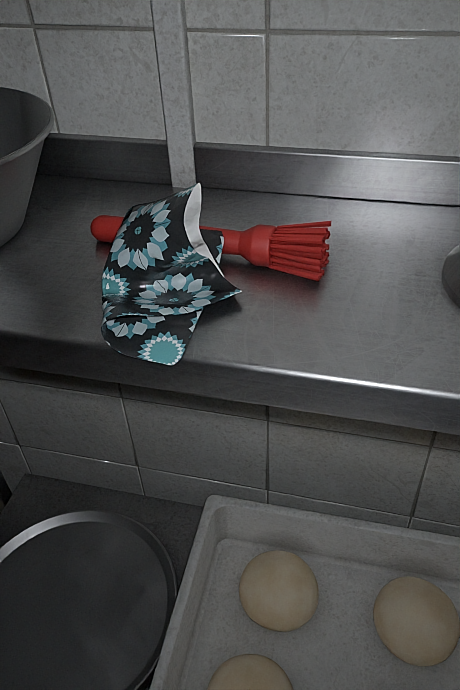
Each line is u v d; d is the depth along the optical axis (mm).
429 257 453
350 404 371
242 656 715
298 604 754
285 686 686
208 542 797
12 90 518
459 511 793
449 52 445
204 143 534
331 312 408
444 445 718
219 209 524
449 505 790
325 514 789
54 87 539
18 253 483
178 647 694
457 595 792
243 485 879
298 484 841
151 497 939
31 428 913
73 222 518
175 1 455
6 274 461
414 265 446
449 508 794
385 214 505
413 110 478
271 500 883
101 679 726
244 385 383
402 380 357
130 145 545
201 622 780
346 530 782
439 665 729
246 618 781
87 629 771
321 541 813
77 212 531
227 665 705
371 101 481
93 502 937
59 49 516
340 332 392
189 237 405
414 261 450
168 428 830
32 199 553
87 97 538
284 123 509
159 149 541
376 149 505
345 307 412
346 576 818
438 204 511
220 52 485
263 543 851
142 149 545
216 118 521
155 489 942
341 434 751
